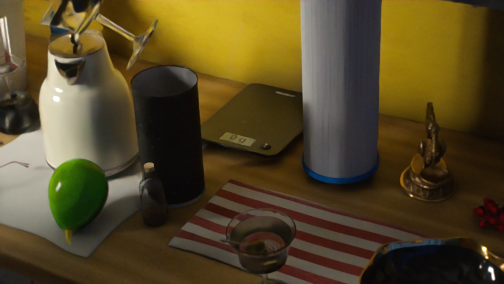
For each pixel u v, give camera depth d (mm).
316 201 1378
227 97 1682
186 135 1325
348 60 1271
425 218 1327
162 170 1347
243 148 1489
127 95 1442
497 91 1463
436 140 1344
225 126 1554
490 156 1461
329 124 1333
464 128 1529
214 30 1707
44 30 1953
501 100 1467
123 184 1447
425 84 1527
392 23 1502
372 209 1353
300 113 1579
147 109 1296
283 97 1633
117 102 1417
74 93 1390
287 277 1225
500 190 1377
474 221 1314
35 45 1929
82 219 1315
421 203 1359
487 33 1423
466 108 1508
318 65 1290
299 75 1655
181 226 1342
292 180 1431
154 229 1339
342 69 1279
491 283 1143
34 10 1938
